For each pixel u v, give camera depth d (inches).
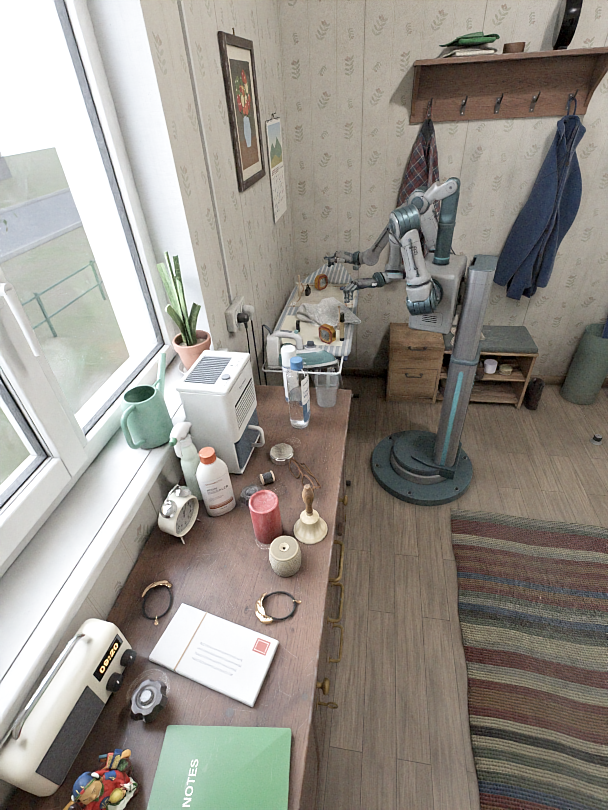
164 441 40.78
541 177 81.32
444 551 74.72
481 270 59.64
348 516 81.86
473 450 94.67
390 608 67.08
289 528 39.99
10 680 24.85
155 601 34.85
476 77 76.87
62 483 34.39
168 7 39.24
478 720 54.49
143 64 37.35
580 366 101.21
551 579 69.33
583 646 61.03
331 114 84.31
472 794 49.15
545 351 108.09
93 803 23.45
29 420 31.85
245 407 43.94
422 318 65.74
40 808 24.93
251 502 37.00
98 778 23.40
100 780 23.59
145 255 46.34
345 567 73.20
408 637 63.43
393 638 63.42
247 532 39.86
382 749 52.90
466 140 83.46
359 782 50.50
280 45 78.98
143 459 39.55
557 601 66.43
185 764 25.87
